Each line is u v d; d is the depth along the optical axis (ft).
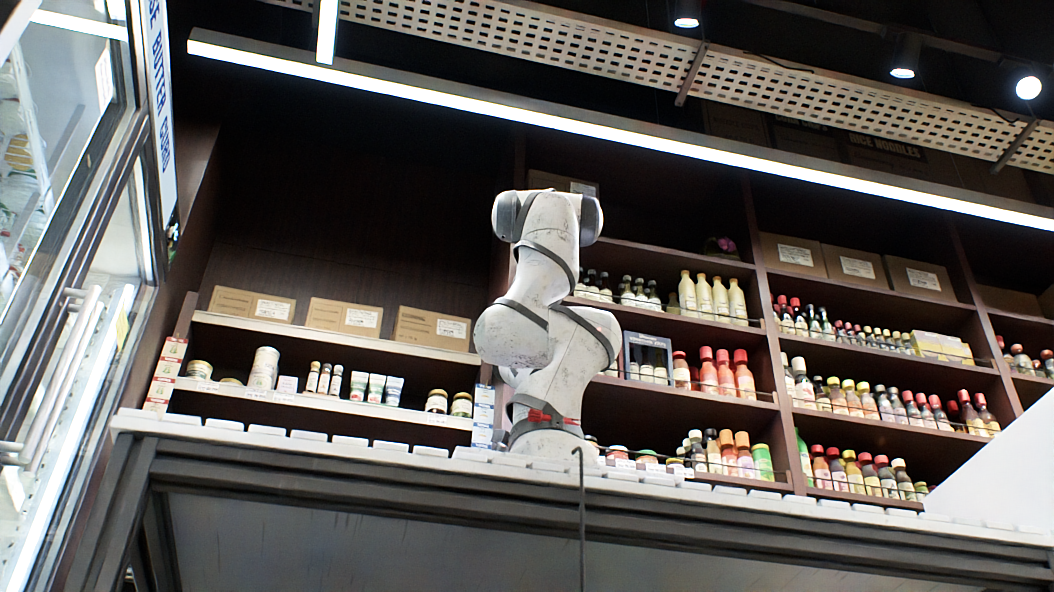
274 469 3.929
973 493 8.698
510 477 4.096
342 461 3.985
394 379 9.914
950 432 10.519
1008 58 10.090
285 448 3.927
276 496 3.925
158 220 8.133
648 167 12.906
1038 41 13.875
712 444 9.777
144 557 4.450
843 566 4.379
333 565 4.825
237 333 9.764
